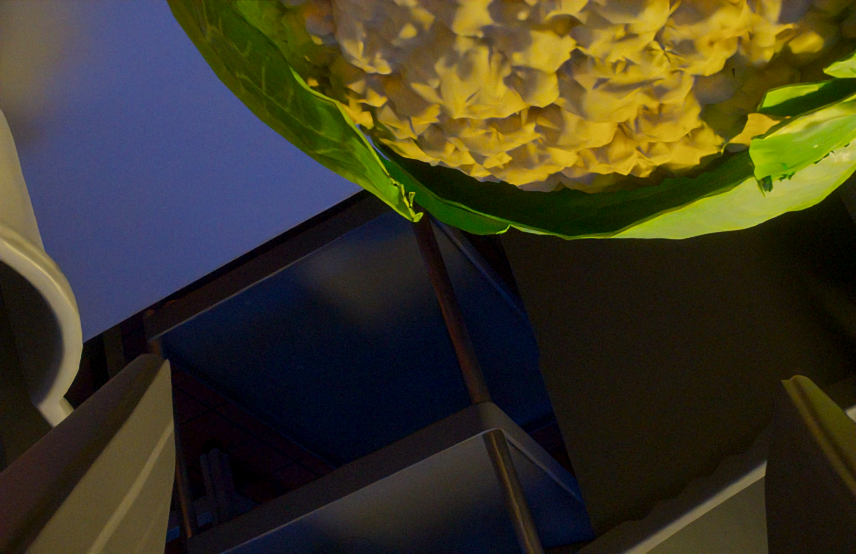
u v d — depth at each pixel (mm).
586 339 922
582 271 941
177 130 357
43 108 335
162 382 111
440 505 1581
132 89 339
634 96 194
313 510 1448
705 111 205
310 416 2011
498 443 1389
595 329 917
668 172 229
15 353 312
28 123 338
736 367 817
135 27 322
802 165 209
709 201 222
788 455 106
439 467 1490
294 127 222
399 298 1806
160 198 379
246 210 395
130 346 1983
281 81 209
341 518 1535
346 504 1506
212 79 345
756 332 816
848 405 732
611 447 878
